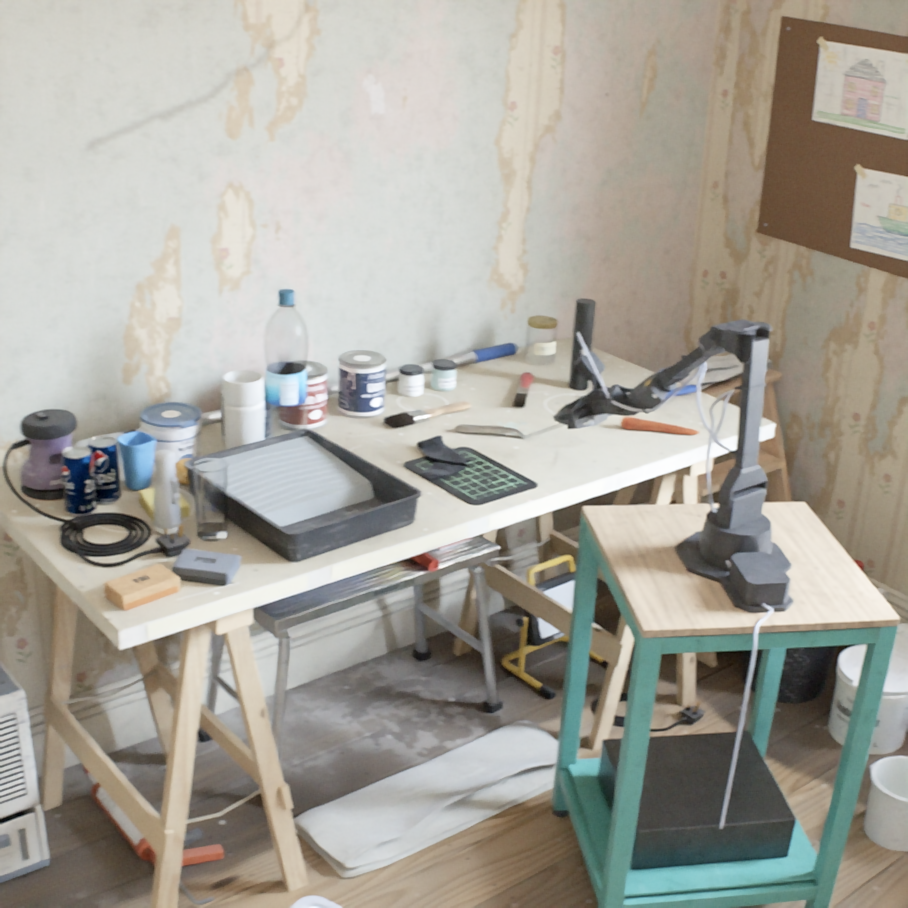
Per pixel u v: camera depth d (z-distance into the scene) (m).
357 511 2.483
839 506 3.673
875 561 3.611
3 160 2.410
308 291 2.968
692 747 2.756
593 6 3.205
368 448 2.766
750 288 3.759
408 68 2.925
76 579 2.197
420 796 2.926
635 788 2.343
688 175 3.641
